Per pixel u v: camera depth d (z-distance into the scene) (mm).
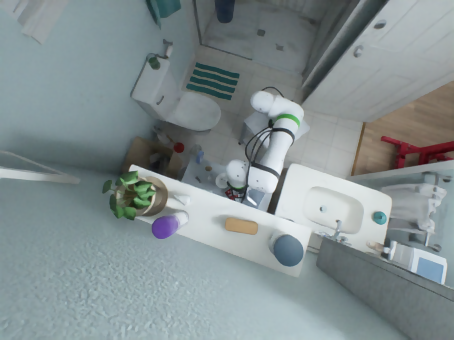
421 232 1050
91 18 934
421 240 1093
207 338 190
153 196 431
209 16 2334
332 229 1159
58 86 894
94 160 1290
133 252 320
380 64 1353
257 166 708
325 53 1667
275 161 721
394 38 1147
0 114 716
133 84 1414
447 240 965
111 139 1385
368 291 486
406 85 1480
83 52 956
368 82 1550
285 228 519
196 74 2271
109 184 388
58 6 769
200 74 2270
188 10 1806
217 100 2220
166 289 249
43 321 146
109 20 1035
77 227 336
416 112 2194
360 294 507
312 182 1200
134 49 1298
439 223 1029
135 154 1683
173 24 1646
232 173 730
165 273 289
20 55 714
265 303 305
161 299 226
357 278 536
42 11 711
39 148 905
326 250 726
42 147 918
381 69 1393
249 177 704
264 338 220
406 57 1245
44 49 785
